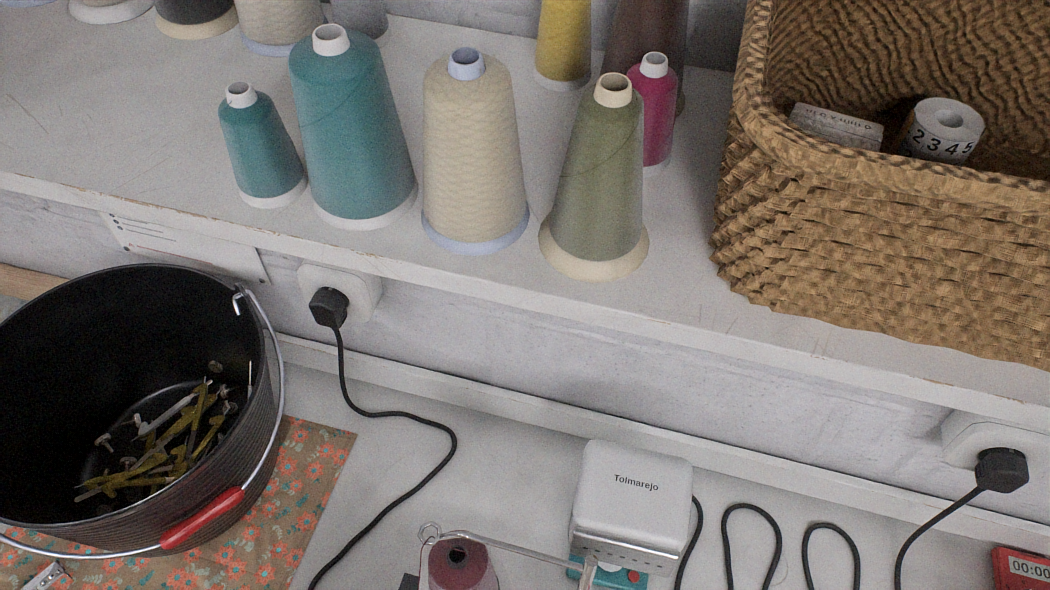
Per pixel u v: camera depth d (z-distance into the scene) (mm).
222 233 440
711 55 529
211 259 942
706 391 875
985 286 326
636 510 686
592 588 901
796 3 436
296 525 944
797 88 479
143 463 978
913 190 289
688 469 715
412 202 437
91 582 901
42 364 909
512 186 394
